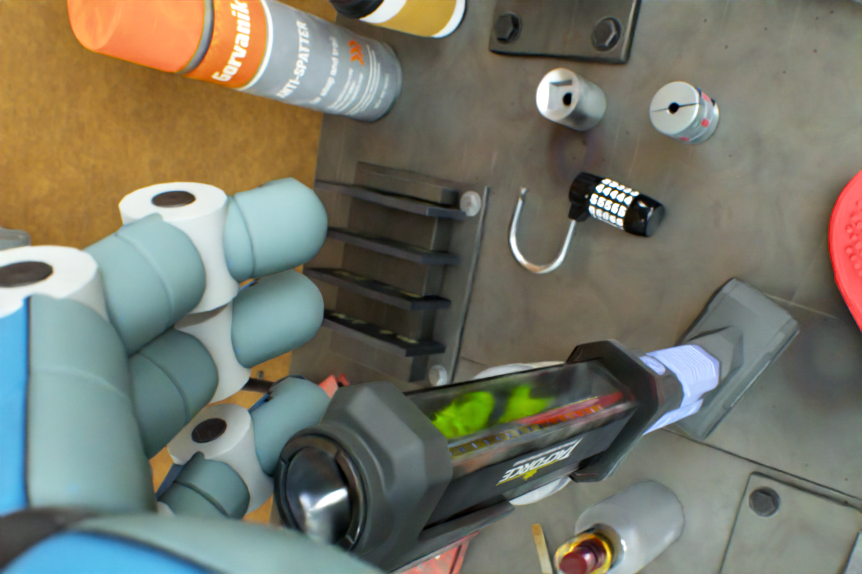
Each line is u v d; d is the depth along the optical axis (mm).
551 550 566
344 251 654
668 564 512
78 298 136
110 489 99
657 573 517
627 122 498
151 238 159
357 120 622
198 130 615
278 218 182
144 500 105
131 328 151
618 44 485
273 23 499
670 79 478
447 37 575
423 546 223
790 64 436
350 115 602
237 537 78
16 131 507
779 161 445
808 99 432
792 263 446
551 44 514
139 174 586
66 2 508
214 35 466
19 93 502
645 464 514
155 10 432
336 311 647
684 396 378
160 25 439
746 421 471
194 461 202
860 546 429
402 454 191
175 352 186
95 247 150
